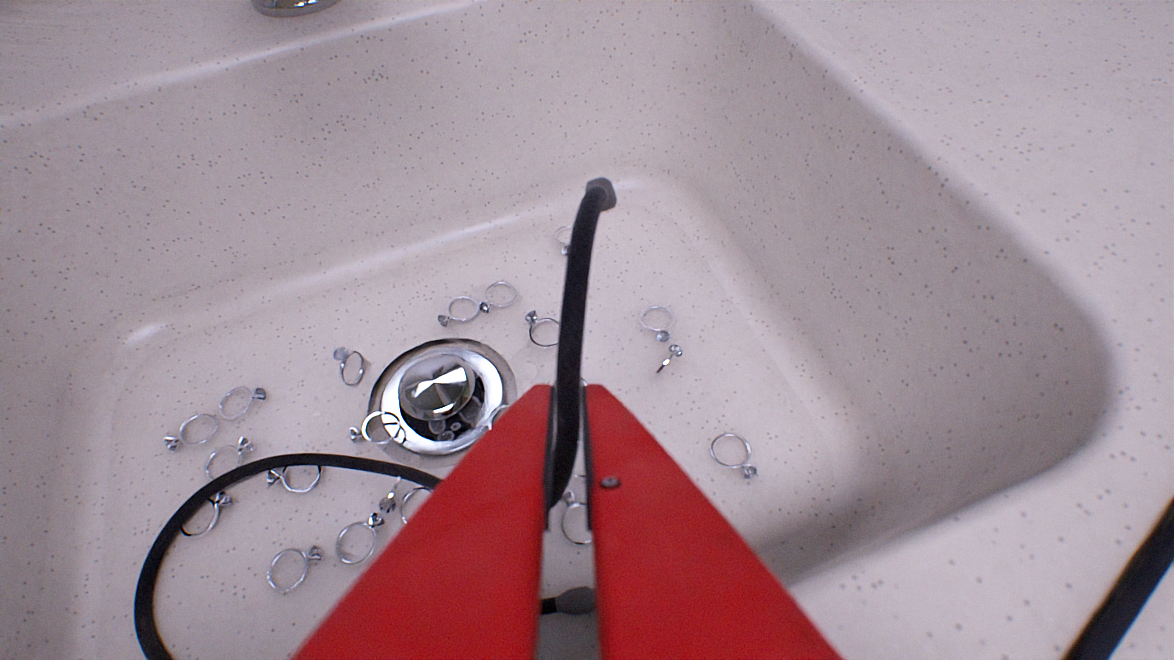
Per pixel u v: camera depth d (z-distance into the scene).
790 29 0.293
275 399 0.349
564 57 0.360
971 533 0.154
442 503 0.105
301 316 0.377
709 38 0.347
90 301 0.349
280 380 0.356
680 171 0.407
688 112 0.381
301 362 0.363
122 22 0.332
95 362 0.355
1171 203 0.214
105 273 0.348
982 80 0.260
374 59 0.326
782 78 0.304
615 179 0.422
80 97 0.293
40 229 0.320
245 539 0.302
